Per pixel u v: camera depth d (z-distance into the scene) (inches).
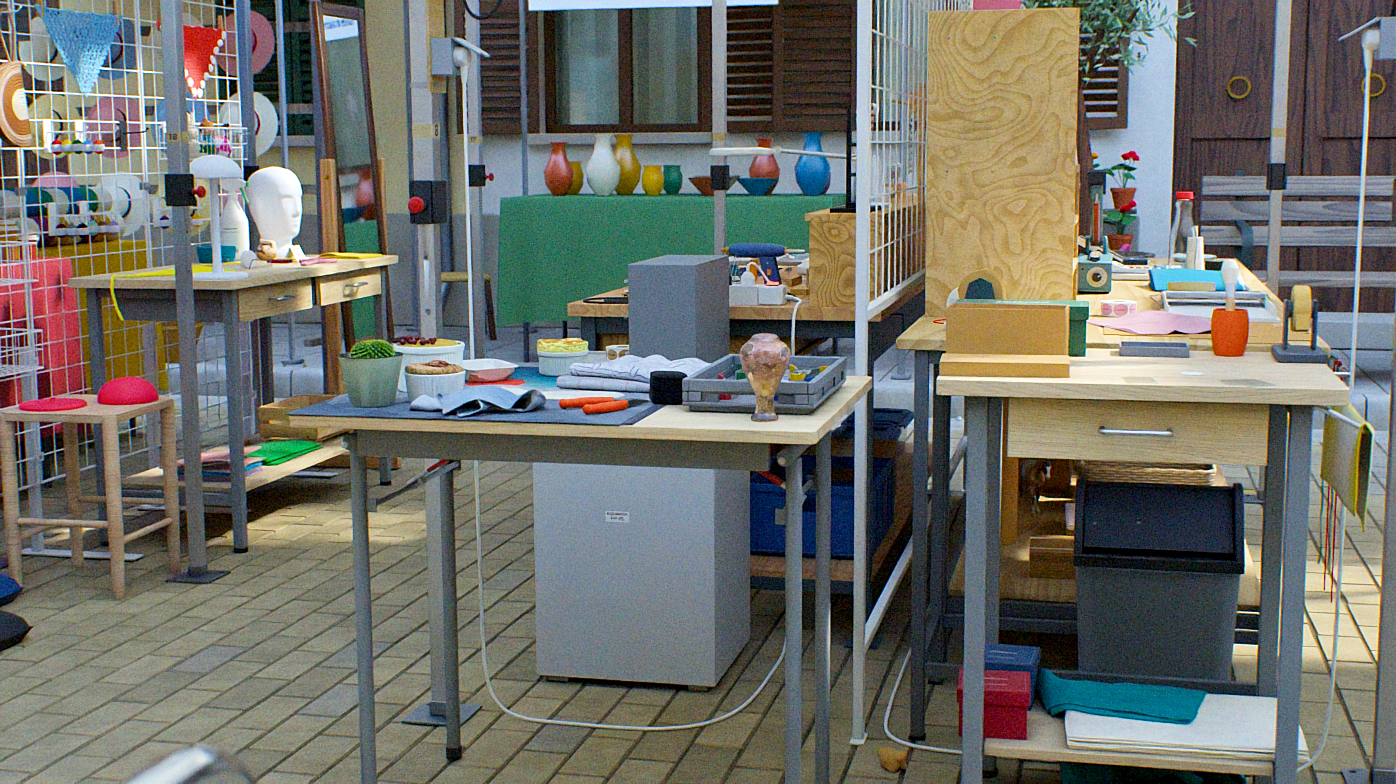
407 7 359.61
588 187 367.30
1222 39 338.29
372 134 244.91
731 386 101.25
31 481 185.24
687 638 137.46
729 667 144.83
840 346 335.43
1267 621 113.33
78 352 222.40
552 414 101.09
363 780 108.97
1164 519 125.64
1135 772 117.56
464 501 213.70
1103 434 99.28
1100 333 125.15
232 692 138.96
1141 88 338.54
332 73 233.73
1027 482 170.68
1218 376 101.59
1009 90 133.92
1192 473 166.79
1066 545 148.18
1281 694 100.22
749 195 312.24
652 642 138.20
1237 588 123.46
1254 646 149.99
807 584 151.25
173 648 151.36
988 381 100.48
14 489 168.74
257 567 180.50
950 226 136.40
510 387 112.62
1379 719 116.13
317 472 231.24
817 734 114.81
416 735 128.64
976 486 102.67
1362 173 112.15
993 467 116.11
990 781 118.52
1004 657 113.06
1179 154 342.35
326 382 259.44
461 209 374.58
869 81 120.43
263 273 191.28
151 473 196.01
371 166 244.68
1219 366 106.16
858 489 123.91
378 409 103.45
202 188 170.16
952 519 201.96
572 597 139.26
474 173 249.04
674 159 362.14
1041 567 146.03
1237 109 339.43
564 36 371.89
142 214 351.31
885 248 146.80
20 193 180.62
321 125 254.00
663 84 369.13
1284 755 100.66
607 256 304.24
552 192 317.37
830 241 146.31
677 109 367.96
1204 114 340.42
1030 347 107.15
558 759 123.27
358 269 213.36
